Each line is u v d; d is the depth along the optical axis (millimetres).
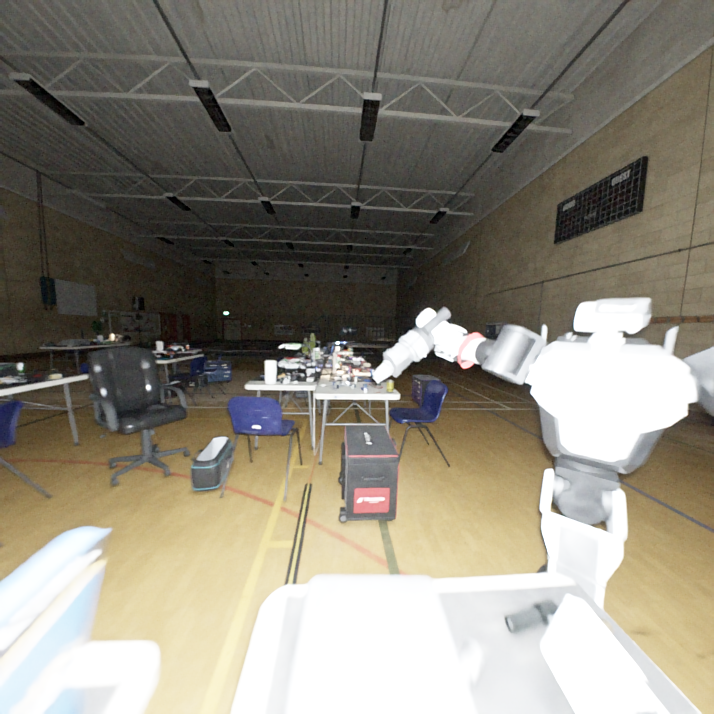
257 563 1411
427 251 16804
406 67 5905
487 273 9972
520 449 2912
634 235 4913
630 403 550
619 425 570
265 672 403
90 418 3502
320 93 6655
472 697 375
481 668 410
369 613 394
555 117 6765
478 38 5076
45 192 9878
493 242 9597
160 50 5549
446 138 8090
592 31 4950
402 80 5937
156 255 16349
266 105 5800
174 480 2156
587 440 622
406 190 10748
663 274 4449
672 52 4228
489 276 9836
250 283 24543
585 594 532
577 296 6147
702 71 3857
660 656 998
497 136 7882
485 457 2708
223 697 876
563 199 6402
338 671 322
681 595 1247
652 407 529
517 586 555
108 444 2760
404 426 3554
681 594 1252
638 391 538
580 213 5953
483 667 412
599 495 675
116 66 5945
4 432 1623
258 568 1381
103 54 5459
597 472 660
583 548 653
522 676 400
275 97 6800
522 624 456
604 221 5393
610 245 5375
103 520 1678
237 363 9355
